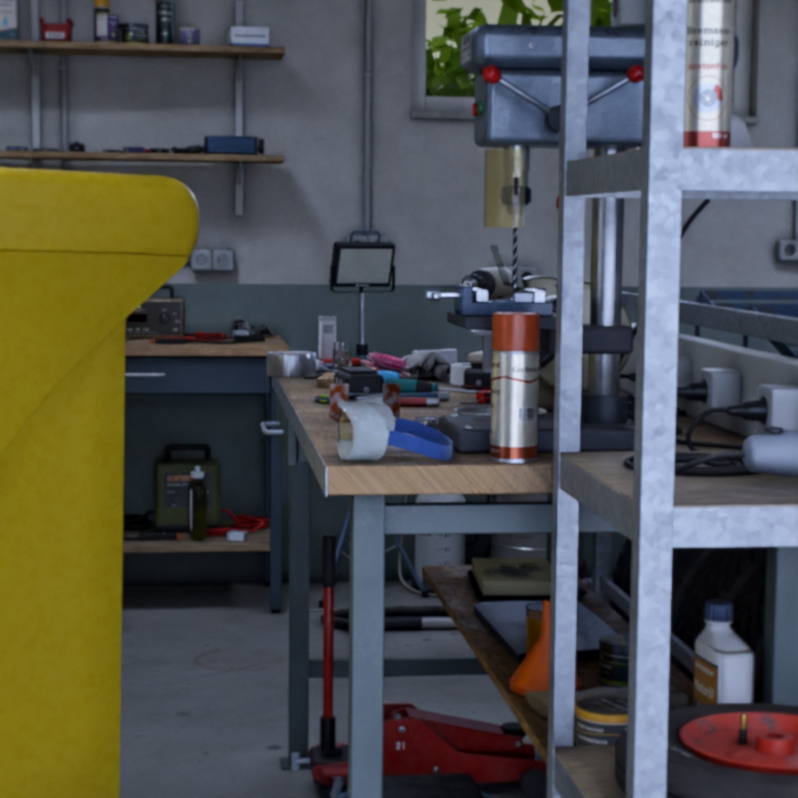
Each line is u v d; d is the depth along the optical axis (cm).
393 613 534.2
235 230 572.2
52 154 538.1
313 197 574.2
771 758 207.4
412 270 580.7
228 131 568.6
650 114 178.1
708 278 593.2
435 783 335.1
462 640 505.6
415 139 576.2
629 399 280.4
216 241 571.8
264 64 567.8
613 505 194.9
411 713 369.5
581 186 210.8
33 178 277.4
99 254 286.9
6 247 275.5
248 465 580.8
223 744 401.9
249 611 540.7
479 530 232.3
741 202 591.8
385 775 339.7
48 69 559.7
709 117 187.5
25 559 285.9
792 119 590.9
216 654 486.1
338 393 282.3
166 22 548.6
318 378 334.2
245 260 573.6
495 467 227.8
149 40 562.6
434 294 240.6
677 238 179.5
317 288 577.5
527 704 276.4
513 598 352.5
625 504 189.5
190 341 529.0
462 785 334.1
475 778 366.9
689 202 589.6
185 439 577.4
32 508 285.8
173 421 576.3
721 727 219.0
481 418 251.3
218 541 539.3
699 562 344.1
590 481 206.2
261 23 566.3
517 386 228.8
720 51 187.0
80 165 564.1
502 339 228.9
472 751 368.9
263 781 375.5
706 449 246.0
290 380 349.3
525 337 228.4
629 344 245.2
